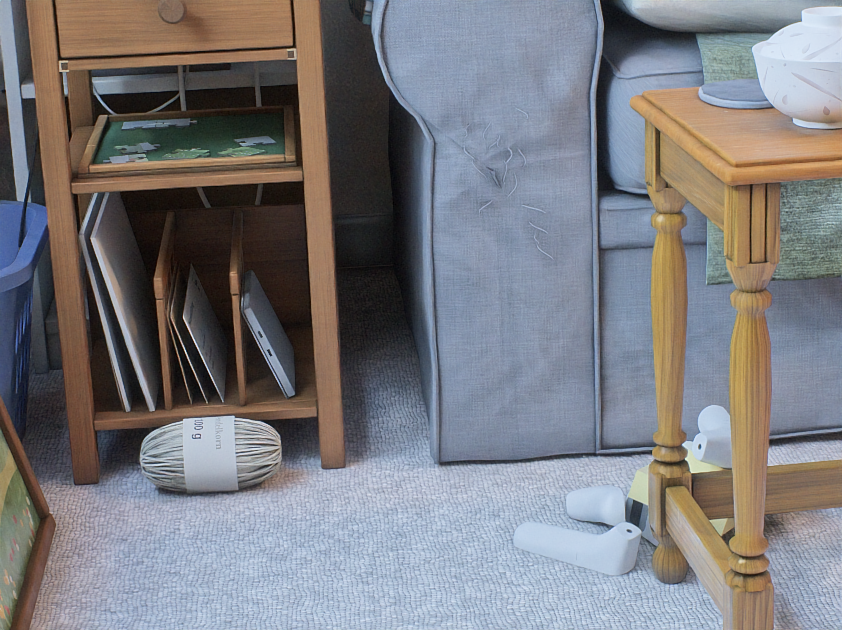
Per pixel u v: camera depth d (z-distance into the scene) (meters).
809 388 2.258
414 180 2.370
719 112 1.718
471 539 2.061
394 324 2.765
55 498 2.213
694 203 1.699
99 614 1.928
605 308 2.215
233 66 2.579
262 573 2.003
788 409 2.264
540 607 1.904
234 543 2.076
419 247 2.345
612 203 2.174
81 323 2.190
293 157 2.173
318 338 2.213
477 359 2.210
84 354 2.200
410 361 2.611
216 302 2.522
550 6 2.102
